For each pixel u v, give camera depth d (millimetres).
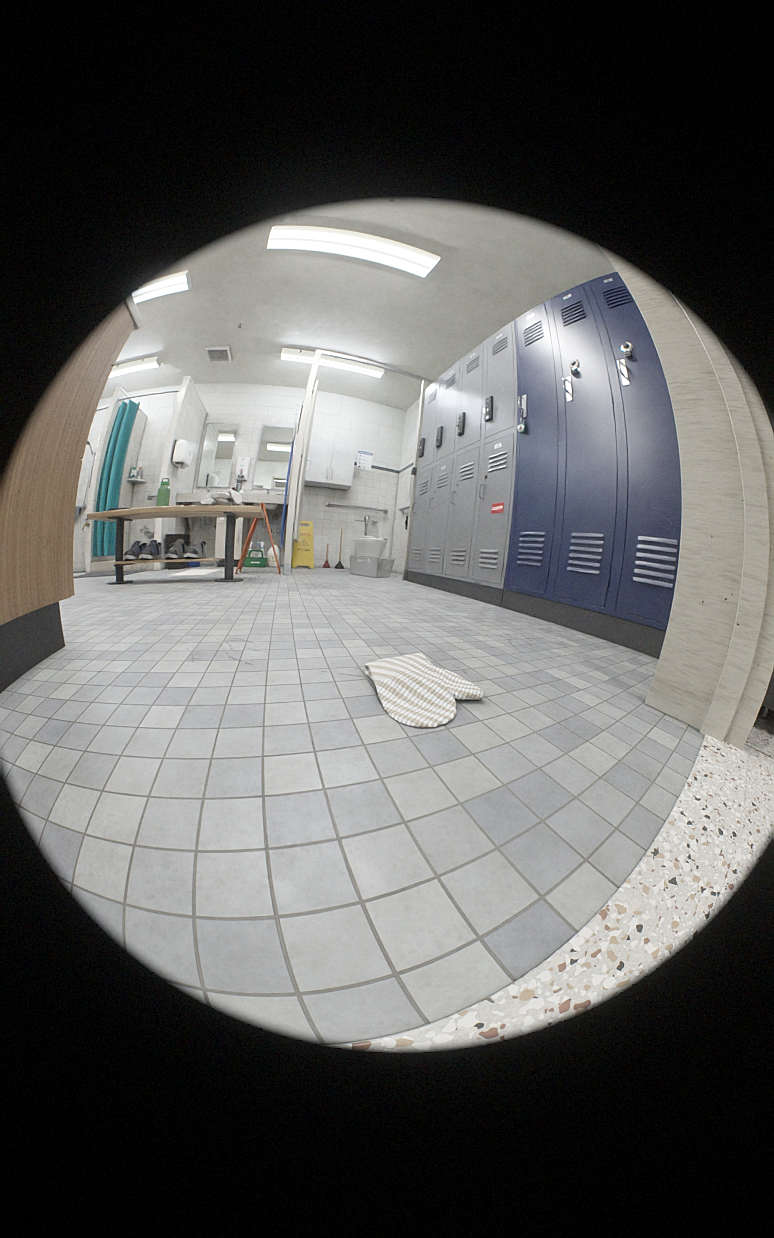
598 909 89
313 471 3063
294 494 1977
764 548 163
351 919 100
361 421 3332
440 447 1916
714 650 268
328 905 107
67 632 373
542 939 80
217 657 432
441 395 1843
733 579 232
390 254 762
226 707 295
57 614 285
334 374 2575
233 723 268
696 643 301
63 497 248
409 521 2439
